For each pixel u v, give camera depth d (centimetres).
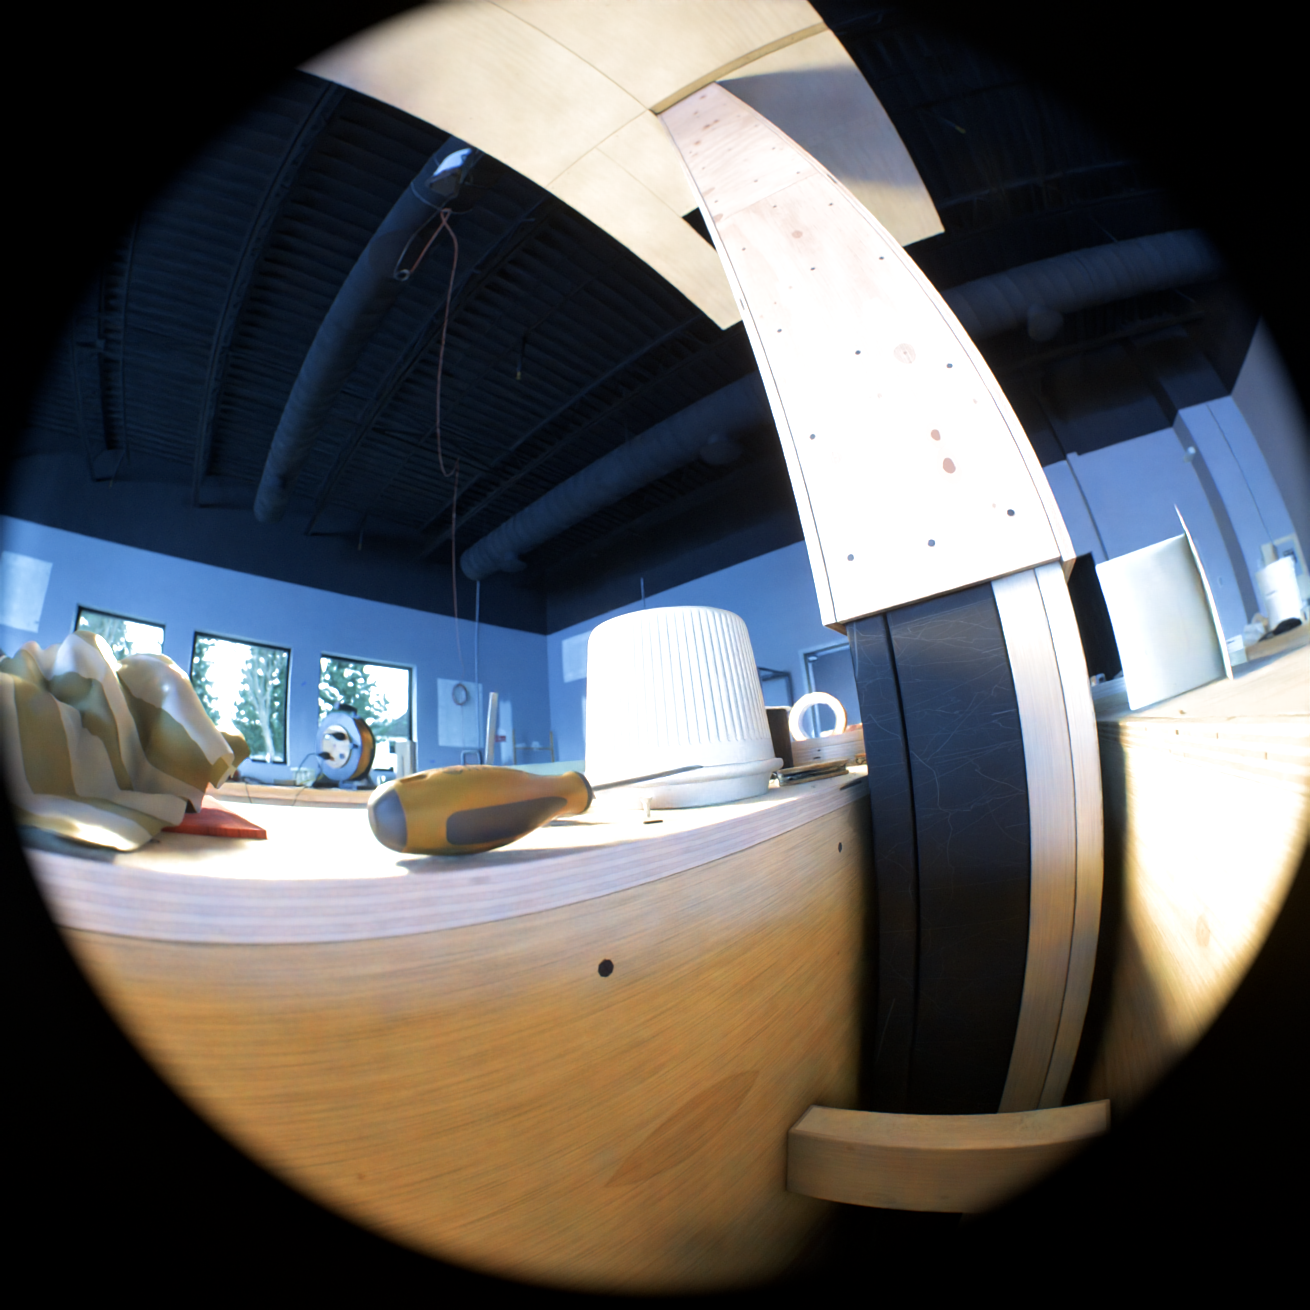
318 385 257.7
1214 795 8.7
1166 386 251.3
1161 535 289.2
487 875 13.1
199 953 5.6
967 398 33.1
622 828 23.4
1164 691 26.4
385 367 361.3
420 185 146.5
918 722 34.5
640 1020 15.3
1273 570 98.2
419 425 453.1
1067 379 359.4
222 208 132.9
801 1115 21.1
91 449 246.1
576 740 727.2
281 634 468.6
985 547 31.6
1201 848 9.2
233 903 7.0
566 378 427.0
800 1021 23.8
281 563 482.4
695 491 559.3
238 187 123.9
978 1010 24.5
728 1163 14.9
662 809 33.6
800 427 43.8
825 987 27.2
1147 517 300.7
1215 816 8.4
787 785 44.1
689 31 53.4
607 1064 13.3
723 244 55.3
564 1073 11.9
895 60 108.9
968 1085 21.8
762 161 53.7
